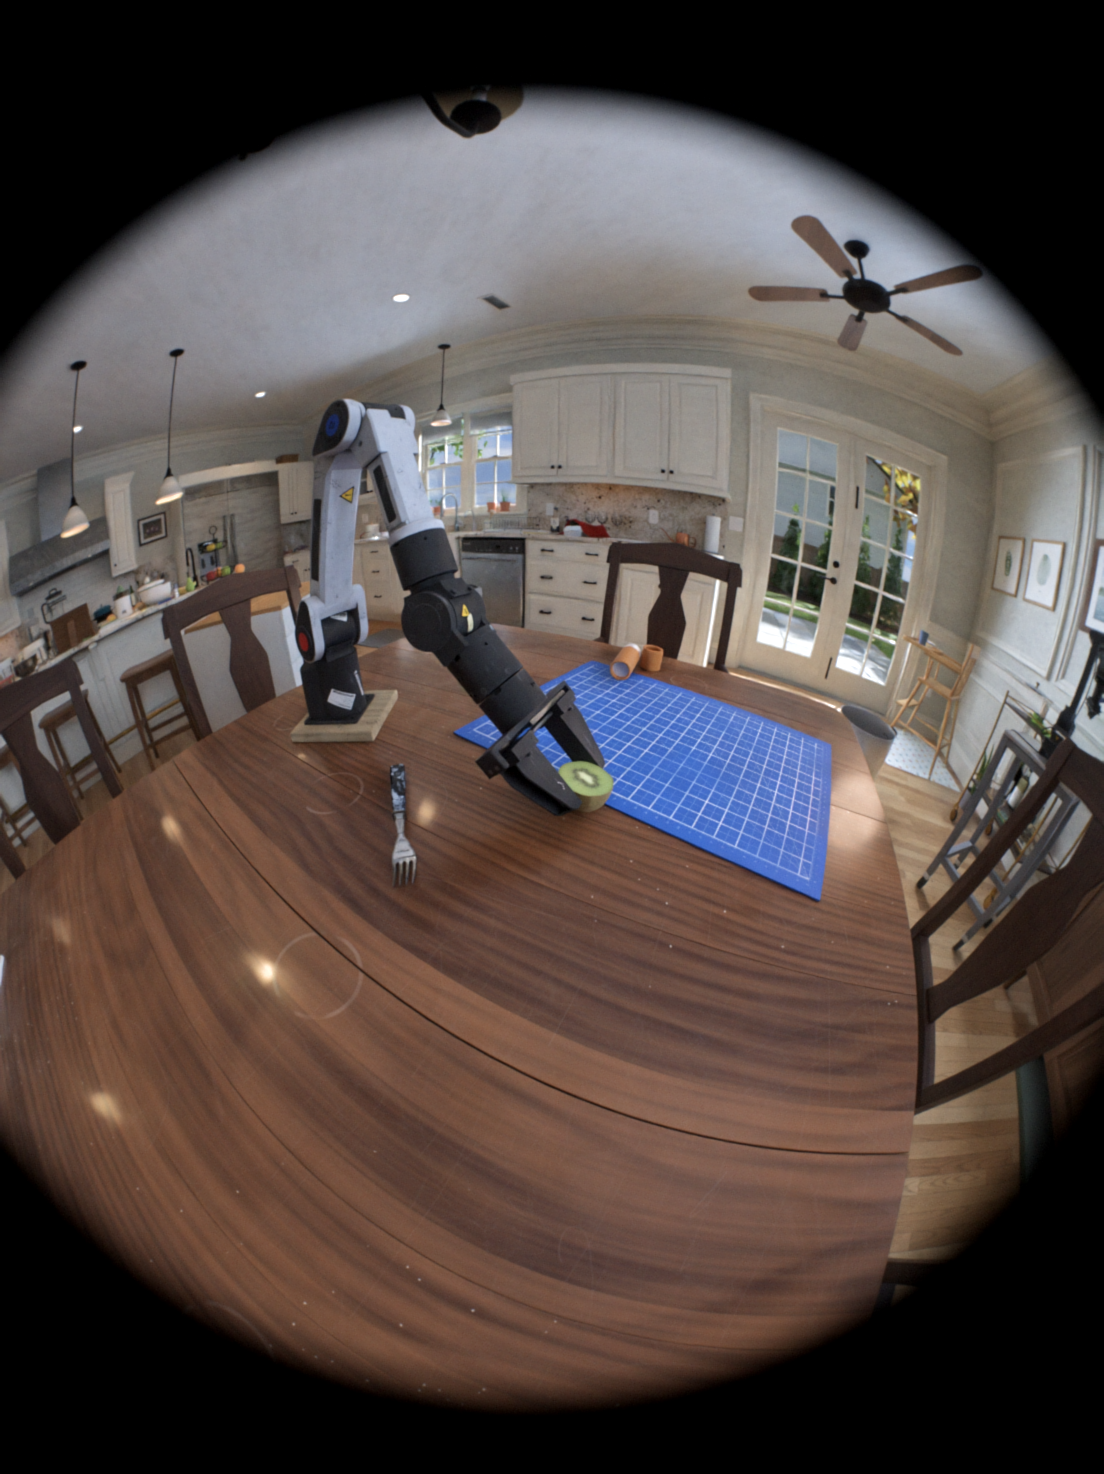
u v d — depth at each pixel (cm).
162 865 29.2
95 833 30.0
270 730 54.1
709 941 27.3
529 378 223.1
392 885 32.1
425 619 34.7
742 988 23.3
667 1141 14.3
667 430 206.4
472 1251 8.0
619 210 47.8
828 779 44.9
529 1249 8.4
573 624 294.8
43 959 12.7
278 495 357.4
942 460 111.7
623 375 193.8
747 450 207.9
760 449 202.0
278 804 39.9
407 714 58.1
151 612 151.6
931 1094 17.6
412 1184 11.7
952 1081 15.6
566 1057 20.2
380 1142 13.9
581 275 114.4
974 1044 39.2
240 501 315.0
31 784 32.0
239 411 241.5
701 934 28.0
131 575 258.2
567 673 71.2
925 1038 27.2
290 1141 12.2
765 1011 21.2
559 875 33.9
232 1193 7.0
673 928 28.8
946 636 178.3
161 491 142.3
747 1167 11.3
